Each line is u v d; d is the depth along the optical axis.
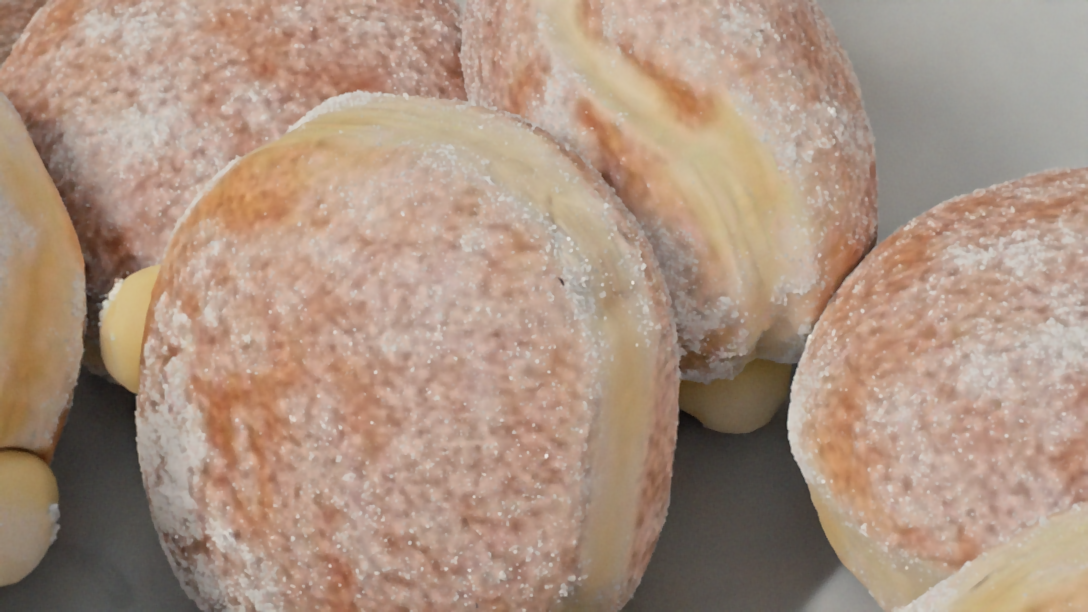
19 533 0.422
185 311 0.408
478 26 0.439
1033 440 0.387
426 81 0.459
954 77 0.518
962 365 0.397
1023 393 0.391
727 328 0.424
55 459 0.477
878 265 0.422
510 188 0.393
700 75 0.415
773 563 0.450
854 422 0.403
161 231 0.446
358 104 0.415
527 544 0.393
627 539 0.408
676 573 0.450
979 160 0.504
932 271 0.413
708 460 0.465
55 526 0.428
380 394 0.390
